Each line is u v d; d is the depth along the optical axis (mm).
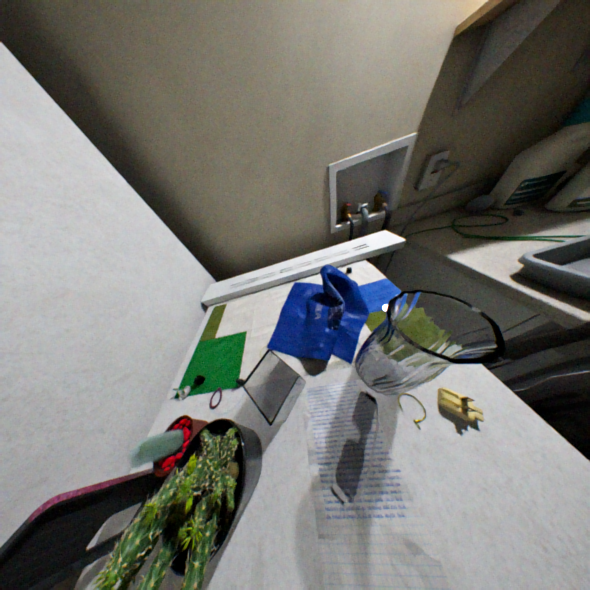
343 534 149
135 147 434
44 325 215
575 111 405
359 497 162
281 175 518
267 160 485
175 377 352
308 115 422
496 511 137
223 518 139
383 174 617
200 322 518
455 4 325
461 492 149
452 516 141
